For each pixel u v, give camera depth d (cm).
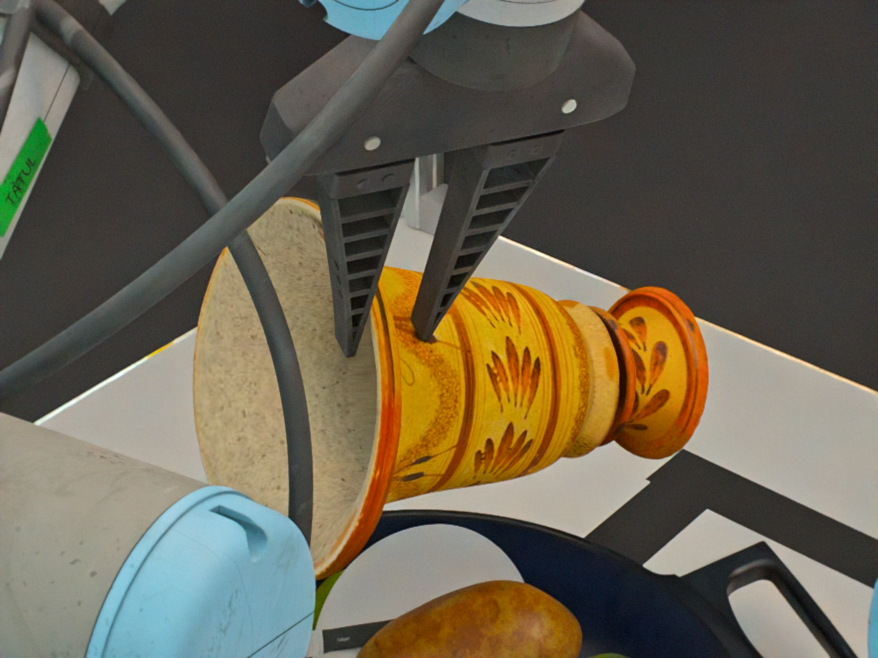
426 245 138.9
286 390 52.0
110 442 119.8
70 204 117.1
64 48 54.1
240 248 52.0
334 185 70.1
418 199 139.3
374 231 73.4
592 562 104.0
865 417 122.1
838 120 117.4
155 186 122.3
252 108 126.8
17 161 54.0
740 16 118.8
